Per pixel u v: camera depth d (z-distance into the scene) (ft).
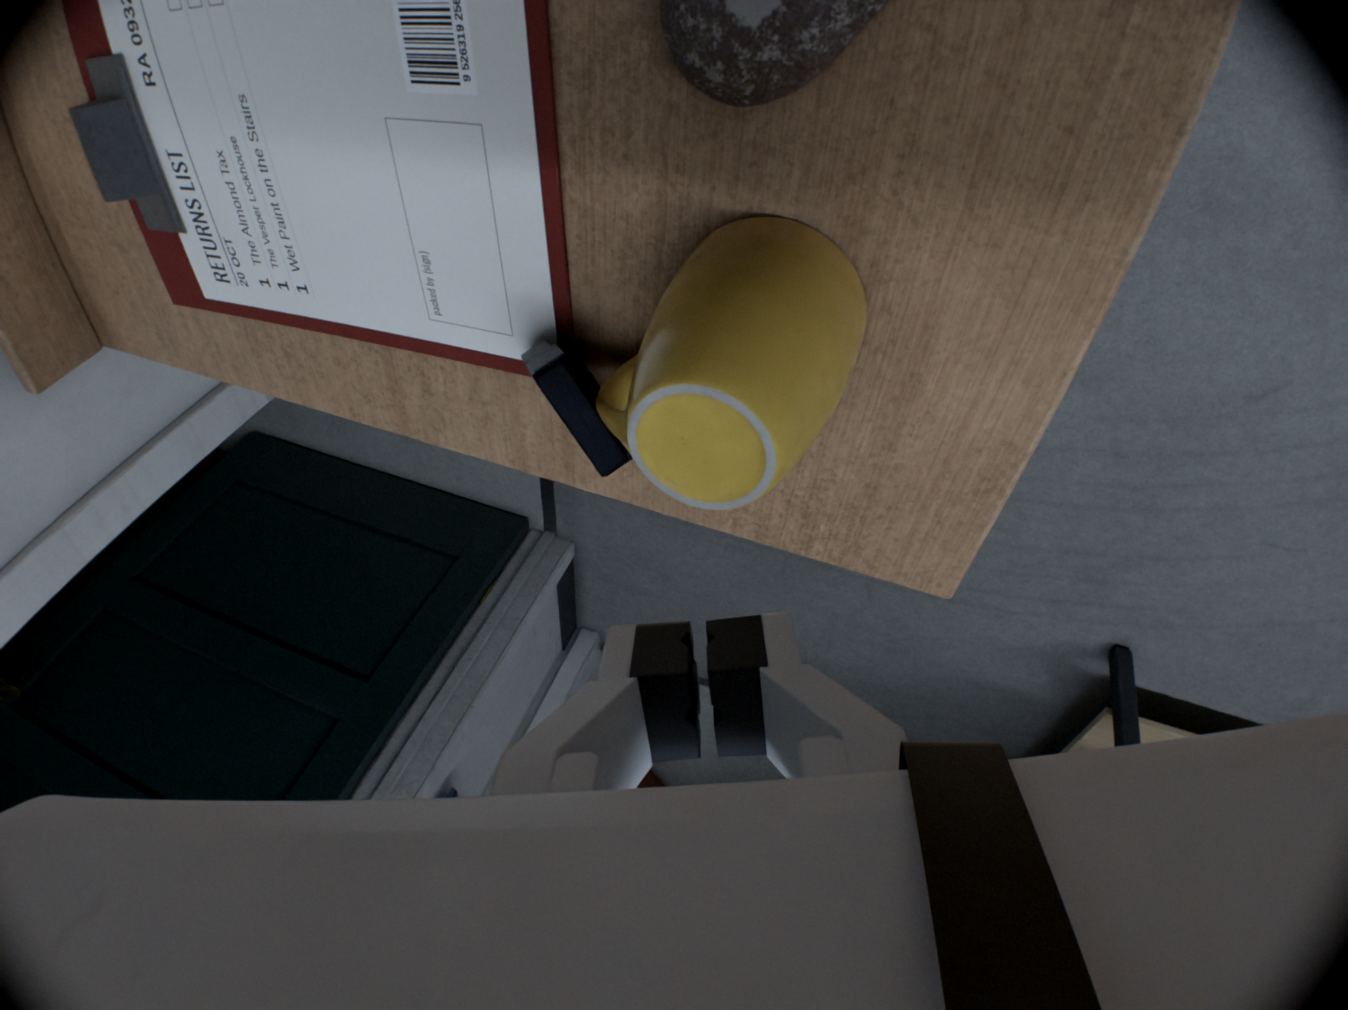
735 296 0.822
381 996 0.187
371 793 4.828
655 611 6.864
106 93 1.160
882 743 0.286
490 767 6.247
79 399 1.858
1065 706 5.744
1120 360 3.710
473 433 1.486
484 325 1.255
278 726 5.012
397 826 0.246
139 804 0.271
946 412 1.070
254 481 6.662
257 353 1.559
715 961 0.187
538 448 1.447
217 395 2.302
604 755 0.339
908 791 0.232
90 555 1.982
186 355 1.664
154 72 1.105
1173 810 0.204
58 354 1.654
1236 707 5.062
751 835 0.224
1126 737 4.523
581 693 0.348
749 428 0.784
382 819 0.251
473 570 6.063
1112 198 0.790
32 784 4.500
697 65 0.803
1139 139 0.736
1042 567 4.864
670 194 0.989
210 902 0.221
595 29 0.866
